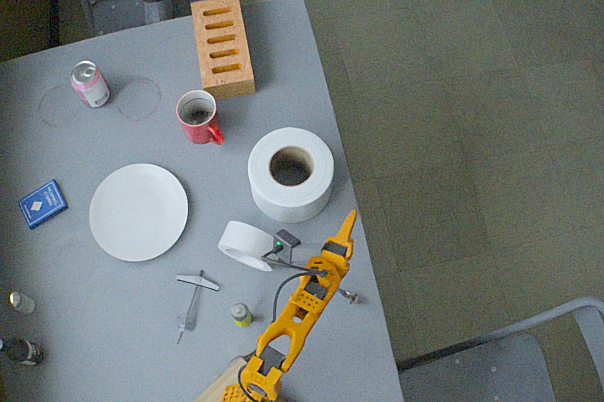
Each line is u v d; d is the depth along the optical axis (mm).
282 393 1219
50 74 1412
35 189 1333
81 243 1300
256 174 1229
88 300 1267
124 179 1327
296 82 1401
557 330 1982
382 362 1235
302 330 1024
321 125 1372
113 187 1323
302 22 1444
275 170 1320
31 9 1964
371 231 2076
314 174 1228
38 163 1350
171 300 1269
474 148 2157
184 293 1273
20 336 1244
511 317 1996
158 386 1221
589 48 2279
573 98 2216
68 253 1294
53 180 1318
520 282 2028
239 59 1344
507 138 2168
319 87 1397
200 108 1360
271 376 969
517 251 2057
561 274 2034
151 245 1290
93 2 1779
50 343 1241
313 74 1406
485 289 2022
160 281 1279
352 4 2316
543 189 2117
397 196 2108
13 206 1322
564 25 2306
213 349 1242
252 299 1270
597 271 2036
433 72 2237
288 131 1254
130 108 1385
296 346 1005
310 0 2320
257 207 1322
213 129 1276
